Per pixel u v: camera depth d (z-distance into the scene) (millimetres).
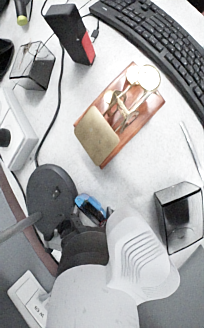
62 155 308
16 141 272
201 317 136
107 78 282
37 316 174
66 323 52
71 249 118
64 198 285
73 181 296
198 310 143
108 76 281
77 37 195
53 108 310
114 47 276
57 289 81
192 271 206
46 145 316
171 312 173
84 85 293
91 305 63
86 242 120
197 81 217
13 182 343
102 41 281
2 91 285
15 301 165
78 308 61
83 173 298
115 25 259
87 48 235
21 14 283
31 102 324
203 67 212
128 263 77
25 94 329
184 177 254
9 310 152
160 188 265
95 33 276
